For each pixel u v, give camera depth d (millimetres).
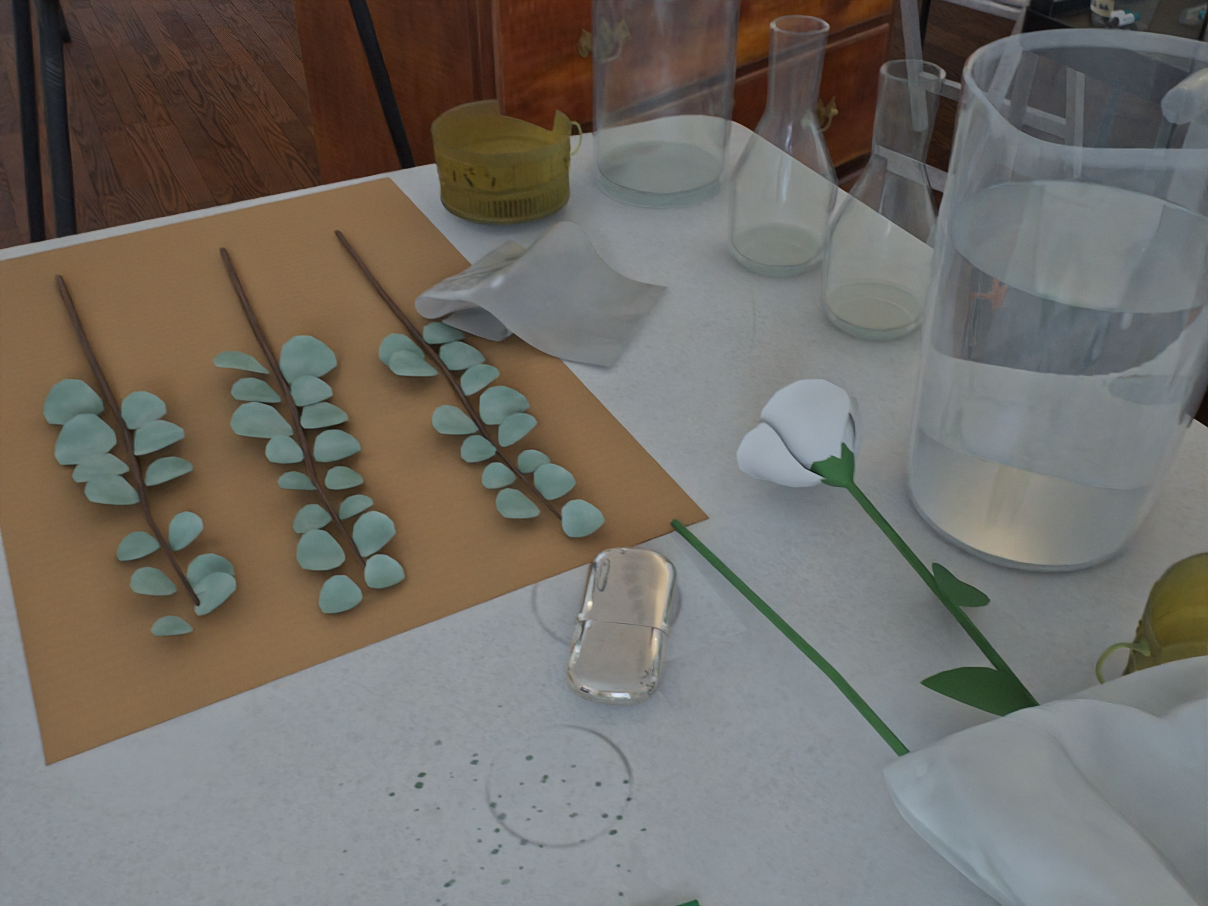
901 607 505
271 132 2810
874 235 781
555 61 1568
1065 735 361
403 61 1623
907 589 514
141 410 612
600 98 1658
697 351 668
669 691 468
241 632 494
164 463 577
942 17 3488
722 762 440
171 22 3479
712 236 781
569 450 593
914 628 495
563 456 589
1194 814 364
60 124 1095
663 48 1700
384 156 1773
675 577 508
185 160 2681
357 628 495
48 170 2640
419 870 405
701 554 524
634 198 827
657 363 658
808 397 530
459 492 567
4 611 505
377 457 589
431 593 512
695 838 414
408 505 559
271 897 397
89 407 618
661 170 865
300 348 653
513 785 433
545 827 418
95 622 499
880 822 419
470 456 583
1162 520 550
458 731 453
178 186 2570
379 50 1386
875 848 411
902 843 412
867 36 2038
